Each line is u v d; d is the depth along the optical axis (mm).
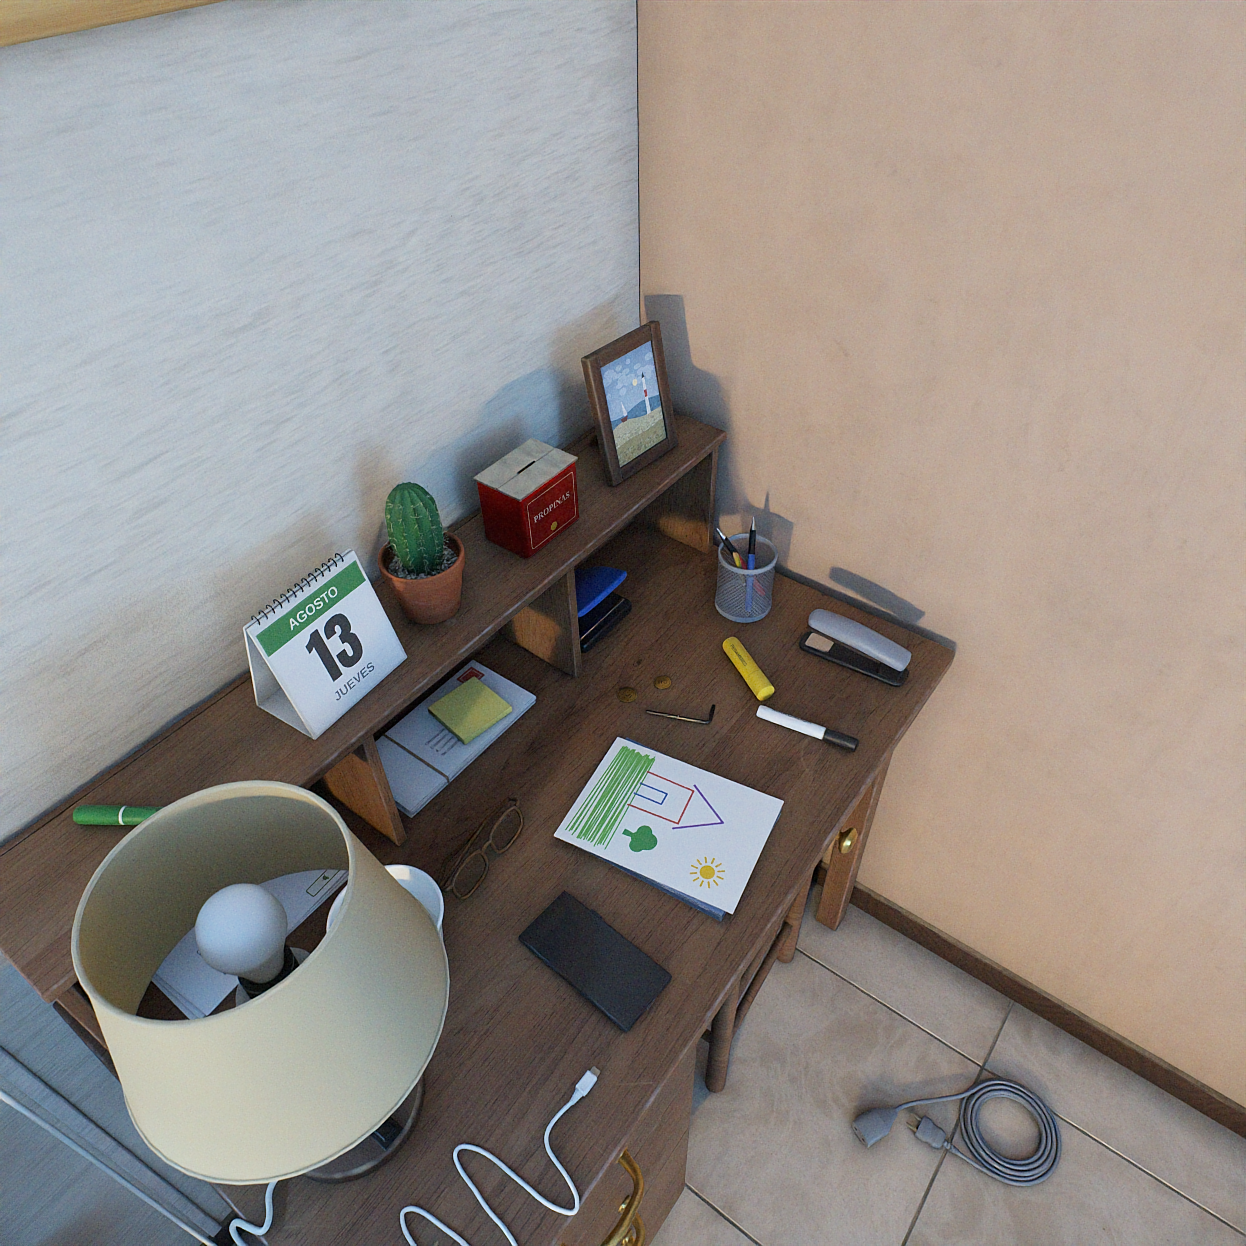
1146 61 785
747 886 1003
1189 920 1306
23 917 756
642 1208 1159
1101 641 1134
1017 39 832
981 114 884
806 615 1310
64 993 736
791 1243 1397
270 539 920
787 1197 1441
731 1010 1326
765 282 1133
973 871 1531
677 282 1214
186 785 850
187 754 876
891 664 1188
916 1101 1527
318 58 757
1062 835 1361
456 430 1075
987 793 1407
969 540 1166
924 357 1062
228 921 598
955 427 1088
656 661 1250
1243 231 811
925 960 1716
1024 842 1418
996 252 948
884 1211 1426
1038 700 1245
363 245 867
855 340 1103
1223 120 776
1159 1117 1516
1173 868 1269
